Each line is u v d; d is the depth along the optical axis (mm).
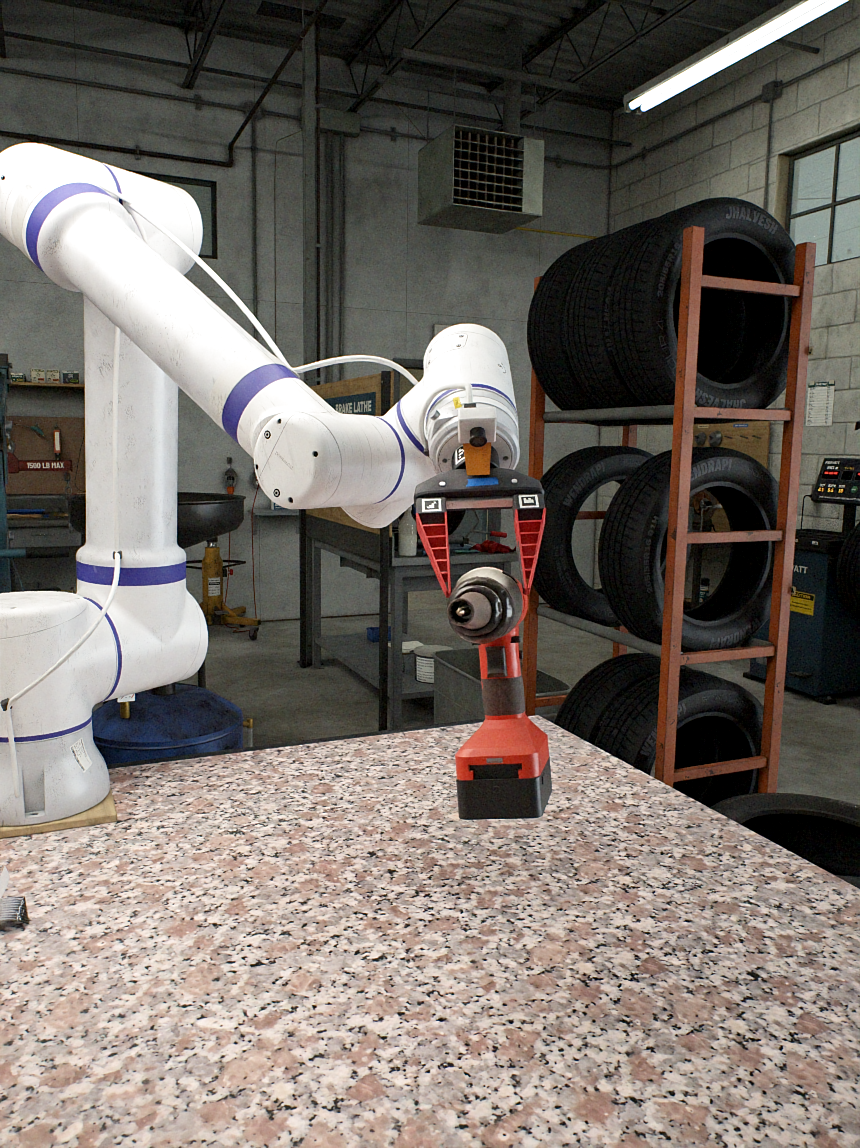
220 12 5225
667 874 1088
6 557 2580
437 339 1022
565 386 2928
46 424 6275
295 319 6891
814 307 5819
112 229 1061
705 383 2551
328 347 6983
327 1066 743
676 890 1049
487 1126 680
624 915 991
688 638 2630
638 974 880
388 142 6993
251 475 6918
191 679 5363
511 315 7614
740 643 2736
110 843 1148
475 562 4424
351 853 1130
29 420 6229
